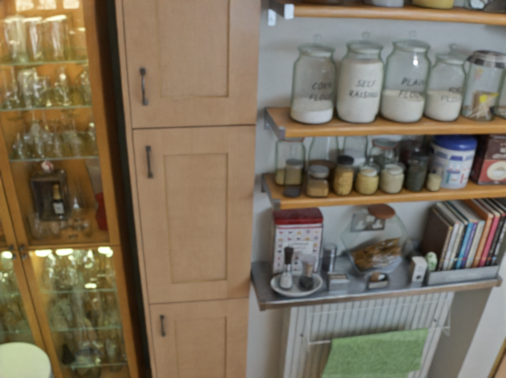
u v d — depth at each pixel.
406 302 1.926
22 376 1.665
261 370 2.191
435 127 1.447
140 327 2.438
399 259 1.892
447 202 1.831
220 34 1.365
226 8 1.332
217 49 1.385
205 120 1.479
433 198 1.575
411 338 1.861
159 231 1.650
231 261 1.751
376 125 1.434
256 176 1.696
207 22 1.344
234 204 1.636
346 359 1.869
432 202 1.855
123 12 1.294
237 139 1.523
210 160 1.554
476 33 1.541
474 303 1.967
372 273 1.713
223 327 1.915
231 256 1.740
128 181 2.034
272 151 1.657
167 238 1.668
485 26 1.532
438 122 1.477
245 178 1.594
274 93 1.558
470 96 1.652
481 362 2.070
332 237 1.870
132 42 1.337
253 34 1.370
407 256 1.896
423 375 2.187
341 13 1.244
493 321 1.941
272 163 1.680
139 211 1.619
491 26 1.534
